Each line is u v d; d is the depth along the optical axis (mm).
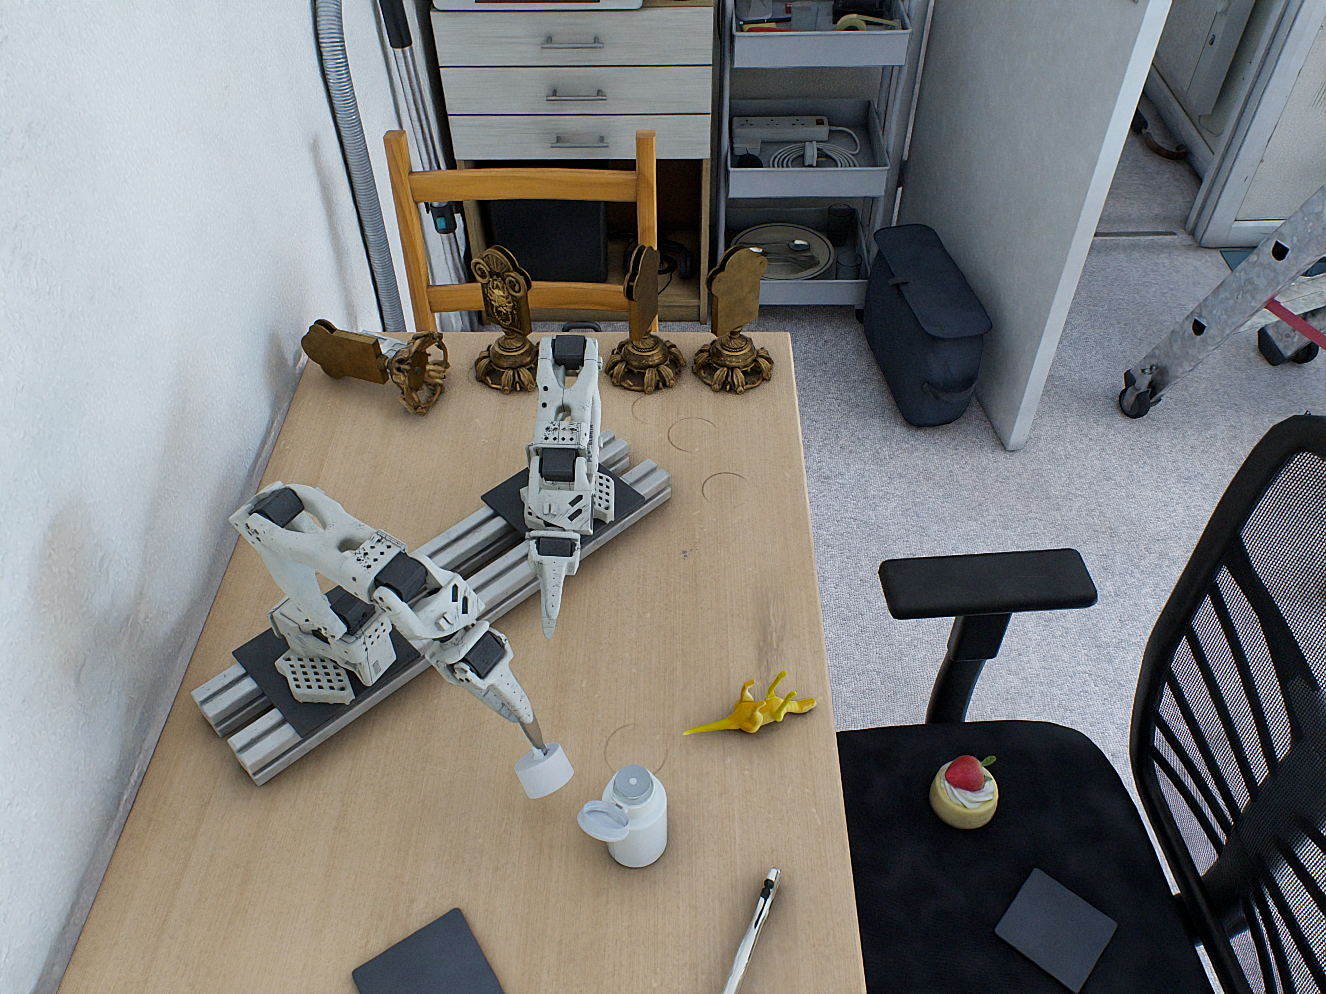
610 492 1212
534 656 1134
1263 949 1155
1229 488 1118
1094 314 2755
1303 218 1970
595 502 1201
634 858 955
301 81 1537
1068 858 1263
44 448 921
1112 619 2080
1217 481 2334
